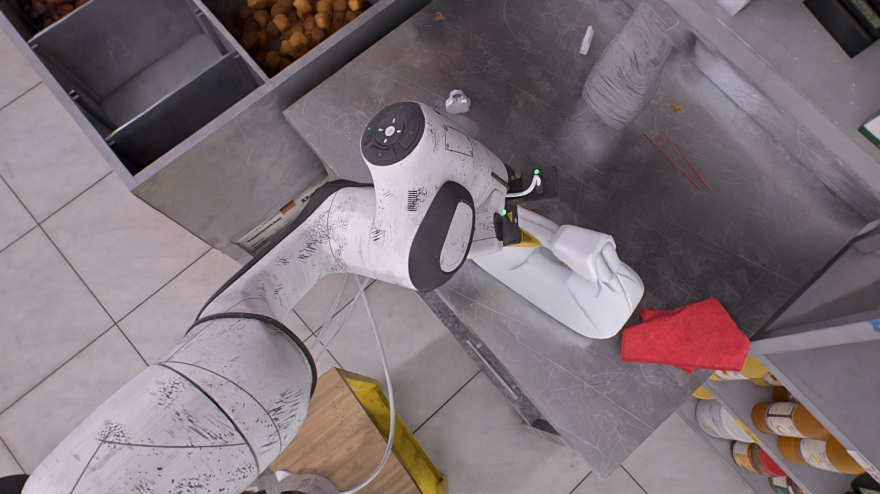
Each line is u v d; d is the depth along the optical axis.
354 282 1.862
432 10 1.136
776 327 1.046
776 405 1.236
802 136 1.019
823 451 1.145
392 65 1.104
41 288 1.846
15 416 1.748
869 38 0.597
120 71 1.251
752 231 1.028
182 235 1.895
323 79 1.134
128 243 1.886
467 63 1.107
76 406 1.757
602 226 1.028
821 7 0.619
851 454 1.021
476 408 1.767
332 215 0.571
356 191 0.582
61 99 1.034
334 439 1.029
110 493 0.320
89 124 1.022
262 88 1.044
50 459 0.335
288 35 1.223
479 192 0.599
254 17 1.235
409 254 0.522
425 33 1.123
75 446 0.335
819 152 1.013
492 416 1.762
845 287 1.066
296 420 0.410
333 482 1.011
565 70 1.106
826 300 1.059
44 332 1.811
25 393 1.765
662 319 0.960
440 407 1.767
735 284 1.004
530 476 1.720
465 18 1.132
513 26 1.129
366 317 1.834
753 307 0.994
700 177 1.051
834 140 0.612
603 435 0.938
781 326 1.046
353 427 1.034
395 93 1.089
